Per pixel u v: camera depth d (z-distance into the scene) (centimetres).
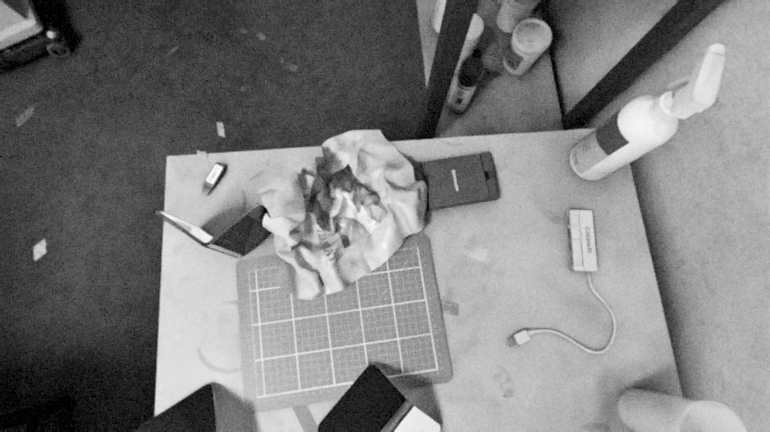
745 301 75.4
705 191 82.6
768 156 69.1
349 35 151.5
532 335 56.3
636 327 56.8
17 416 103.1
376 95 146.1
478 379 54.9
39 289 128.5
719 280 80.8
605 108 114.8
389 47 150.7
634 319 57.0
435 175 59.9
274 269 57.5
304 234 56.1
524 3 116.5
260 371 54.4
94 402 121.2
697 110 40.0
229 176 60.8
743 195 74.3
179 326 55.8
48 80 145.2
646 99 47.1
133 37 149.8
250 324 55.8
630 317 57.1
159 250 132.0
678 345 93.2
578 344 55.8
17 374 122.7
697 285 86.4
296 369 54.5
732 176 76.2
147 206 135.3
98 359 124.0
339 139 62.2
